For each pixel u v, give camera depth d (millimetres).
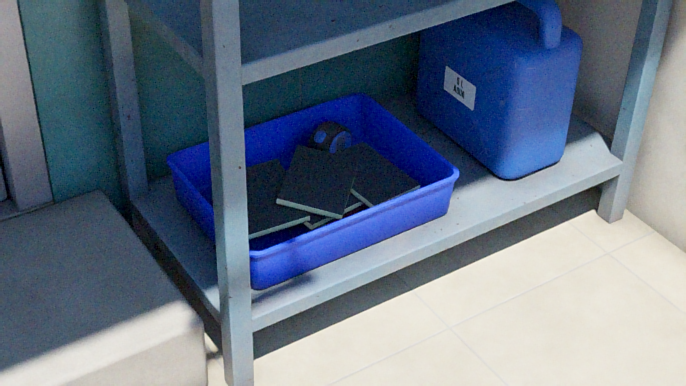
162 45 1454
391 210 1408
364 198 1451
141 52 1441
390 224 1425
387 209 1402
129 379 1293
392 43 1694
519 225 1664
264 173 1466
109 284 1361
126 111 1413
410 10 1200
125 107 1409
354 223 1380
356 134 1630
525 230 1654
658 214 1643
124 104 1406
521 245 1626
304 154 1487
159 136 1534
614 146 1603
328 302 1517
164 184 1528
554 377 1414
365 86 1712
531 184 1548
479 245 1624
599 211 1681
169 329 1300
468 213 1492
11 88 1361
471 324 1489
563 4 1672
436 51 1576
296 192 1425
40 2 1321
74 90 1415
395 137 1553
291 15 1185
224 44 1070
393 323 1487
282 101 1630
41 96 1392
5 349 1268
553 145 1549
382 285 1548
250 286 1364
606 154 1612
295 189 1429
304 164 1471
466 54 1515
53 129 1429
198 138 1576
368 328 1478
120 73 1377
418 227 1465
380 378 1406
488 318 1499
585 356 1446
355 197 1467
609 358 1444
